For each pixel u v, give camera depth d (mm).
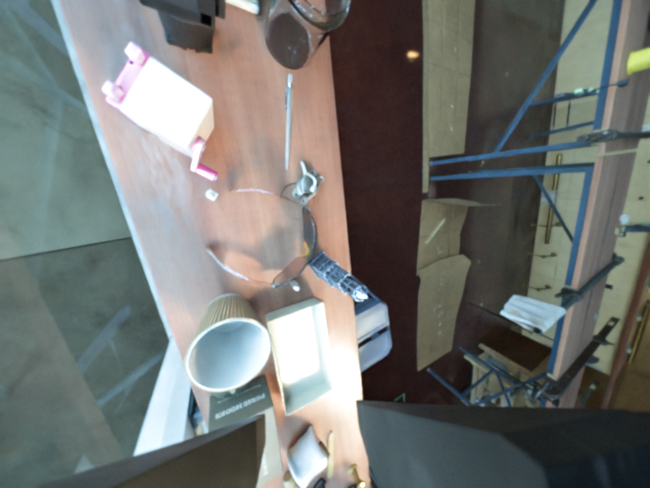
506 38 2184
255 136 338
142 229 295
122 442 1274
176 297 329
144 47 263
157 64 199
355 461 604
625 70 1017
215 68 299
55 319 1044
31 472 1103
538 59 2516
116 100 189
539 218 3246
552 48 2614
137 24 256
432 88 1848
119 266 1121
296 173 378
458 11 1826
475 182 2378
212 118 269
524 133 2660
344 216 439
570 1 2516
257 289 385
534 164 2916
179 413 404
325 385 475
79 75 841
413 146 1877
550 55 2621
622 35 950
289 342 430
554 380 1447
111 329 1153
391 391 2380
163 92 204
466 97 2056
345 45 1445
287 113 350
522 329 3775
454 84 1954
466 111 2096
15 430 1046
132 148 275
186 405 418
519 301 1227
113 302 1136
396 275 2075
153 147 285
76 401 1139
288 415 467
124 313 1167
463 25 1878
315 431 492
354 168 1651
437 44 1780
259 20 312
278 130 352
